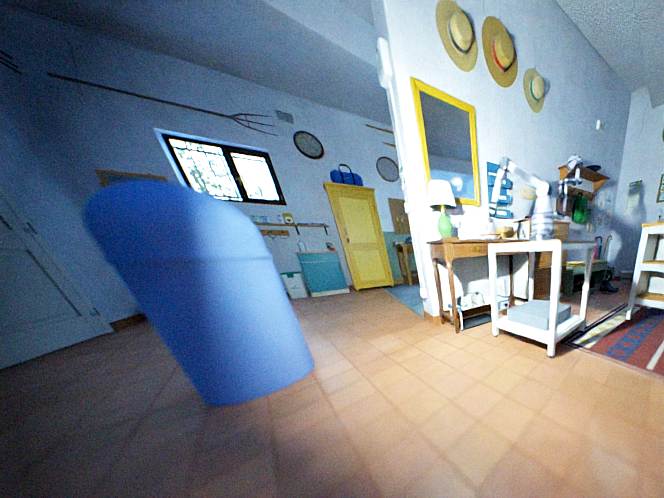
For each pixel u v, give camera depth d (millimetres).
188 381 1239
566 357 1365
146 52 2384
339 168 3462
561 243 1105
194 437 849
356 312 2570
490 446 768
